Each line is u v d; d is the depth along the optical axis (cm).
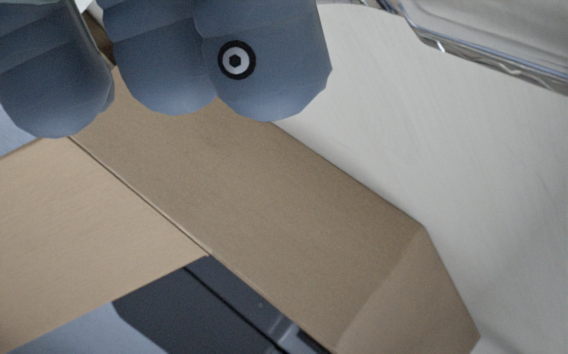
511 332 50.4
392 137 32.3
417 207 39.5
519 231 31.2
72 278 64.4
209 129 47.5
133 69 10.0
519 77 17.4
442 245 42.9
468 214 34.2
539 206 27.2
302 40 8.8
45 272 62.3
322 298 41.8
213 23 8.9
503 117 22.9
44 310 66.8
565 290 33.7
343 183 43.9
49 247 59.9
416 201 38.6
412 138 30.6
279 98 8.8
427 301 47.6
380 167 37.9
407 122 29.4
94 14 58.3
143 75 10.0
